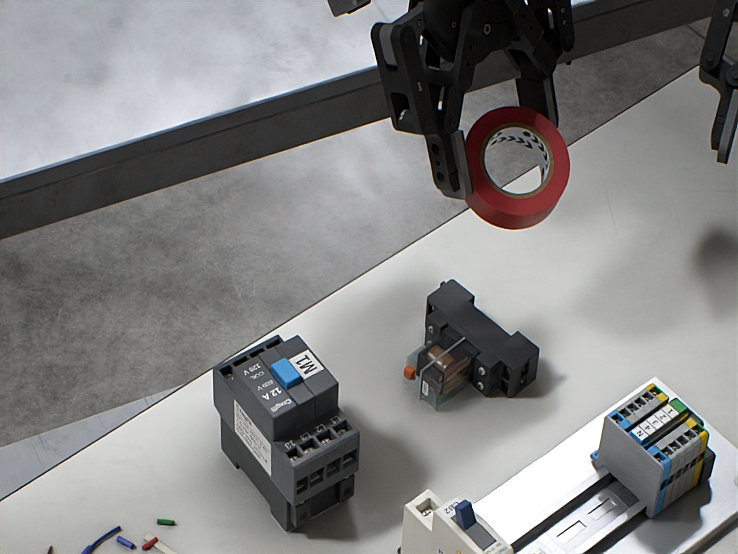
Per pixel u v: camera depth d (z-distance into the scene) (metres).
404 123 1.100
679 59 2.785
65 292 2.490
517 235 1.270
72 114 1.438
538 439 1.170
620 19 1.562
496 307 1.232
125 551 1.114
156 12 1.508
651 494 1.111
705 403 1.190
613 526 1.113
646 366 1.206
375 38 1.080
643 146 1.322
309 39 1.494
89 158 1.417
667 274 1.252
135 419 1.171
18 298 2.482
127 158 1.433
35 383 2.400
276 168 2.633
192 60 1.477
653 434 1.103
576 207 1.286
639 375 1.202
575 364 1.205
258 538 1.122
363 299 1.233
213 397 1.134
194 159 1.466
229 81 1.464
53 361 2.422
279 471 1.093
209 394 1.184
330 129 1.506
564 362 1.206
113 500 1.135
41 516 1.127
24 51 1.478
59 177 1.417
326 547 1.119
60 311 2.471
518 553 1.108
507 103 2.721
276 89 1.460
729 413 1.185
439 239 1.266
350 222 2.577
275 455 1.088
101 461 1.152
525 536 1.111
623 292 1.242
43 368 2.415
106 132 1.428
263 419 1.082
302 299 2.494
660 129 1.332
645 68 2.771
